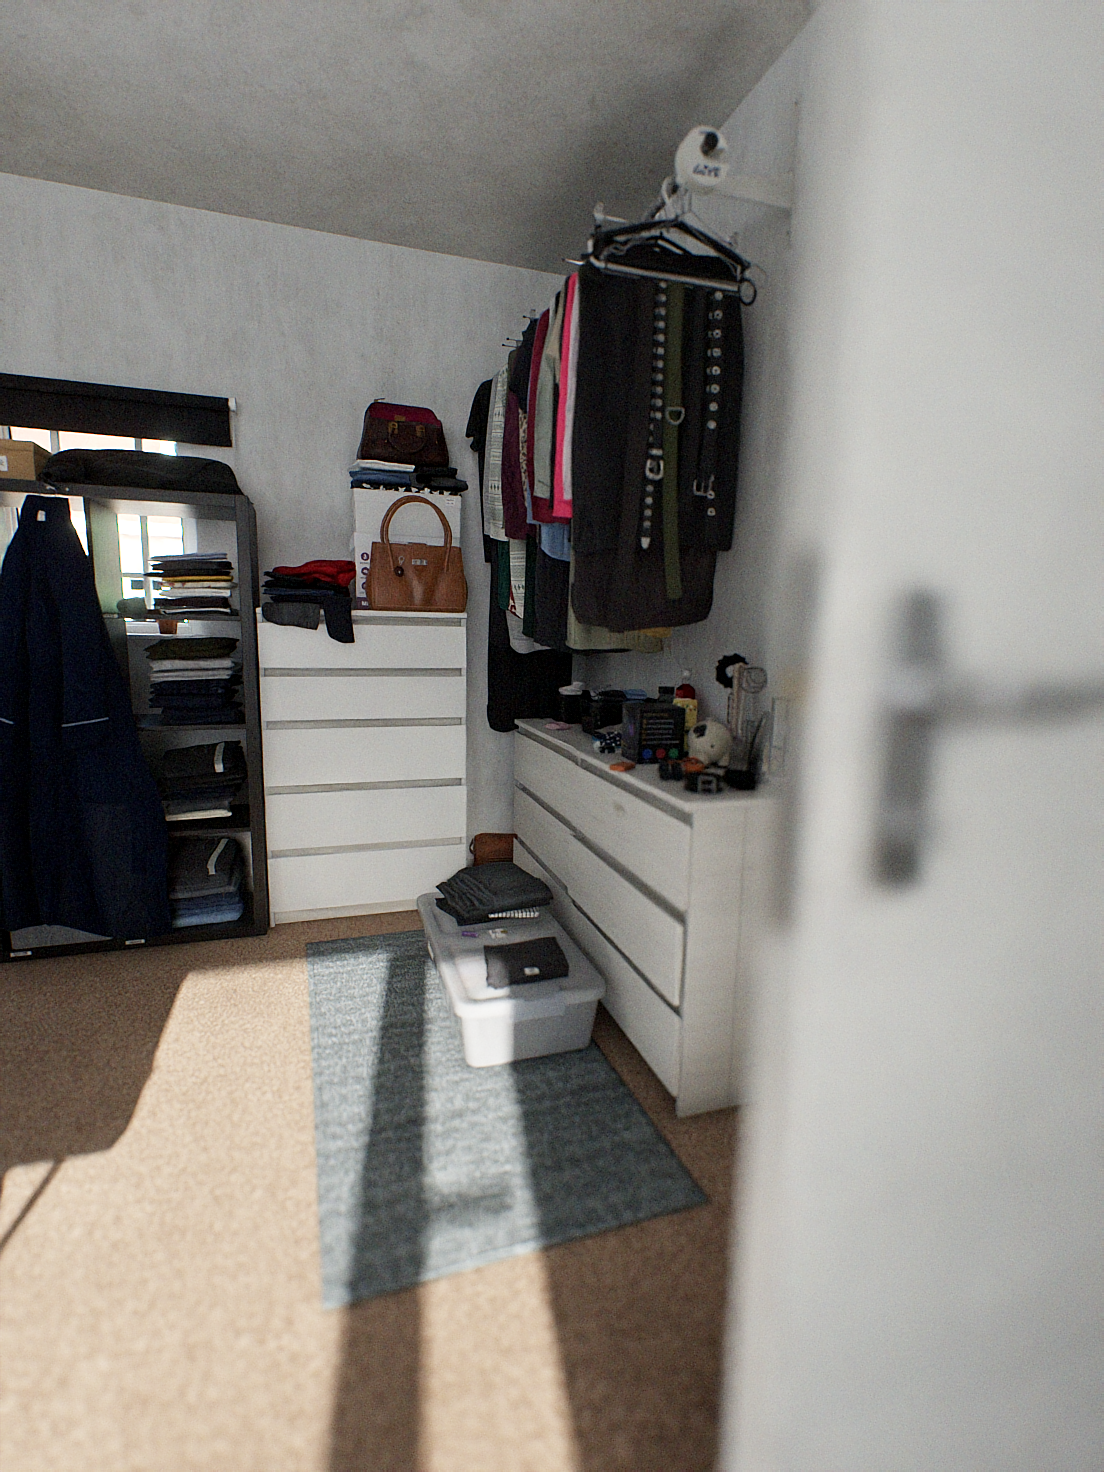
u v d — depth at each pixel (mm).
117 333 2505
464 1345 1100
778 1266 431
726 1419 1005
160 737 2737
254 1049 1845
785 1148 421
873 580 377
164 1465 940
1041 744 435
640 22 1713
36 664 2052
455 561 2576
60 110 2054
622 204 2441
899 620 378
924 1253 470
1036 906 455
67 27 1768
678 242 2288
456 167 2263
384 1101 1645
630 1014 1813
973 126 355
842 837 396
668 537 1826
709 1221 1337
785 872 411
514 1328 1128
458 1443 970
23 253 2394
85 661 2079
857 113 343
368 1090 1683
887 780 392
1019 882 447
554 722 2736
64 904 2174
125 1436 972
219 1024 1956
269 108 2024
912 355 364
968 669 407
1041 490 405
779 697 412
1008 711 343
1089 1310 540
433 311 2807
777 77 1816
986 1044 459
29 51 1845
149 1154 1478
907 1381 484
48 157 2264
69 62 1878
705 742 1855
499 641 2745
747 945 1605
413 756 2629
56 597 2056
